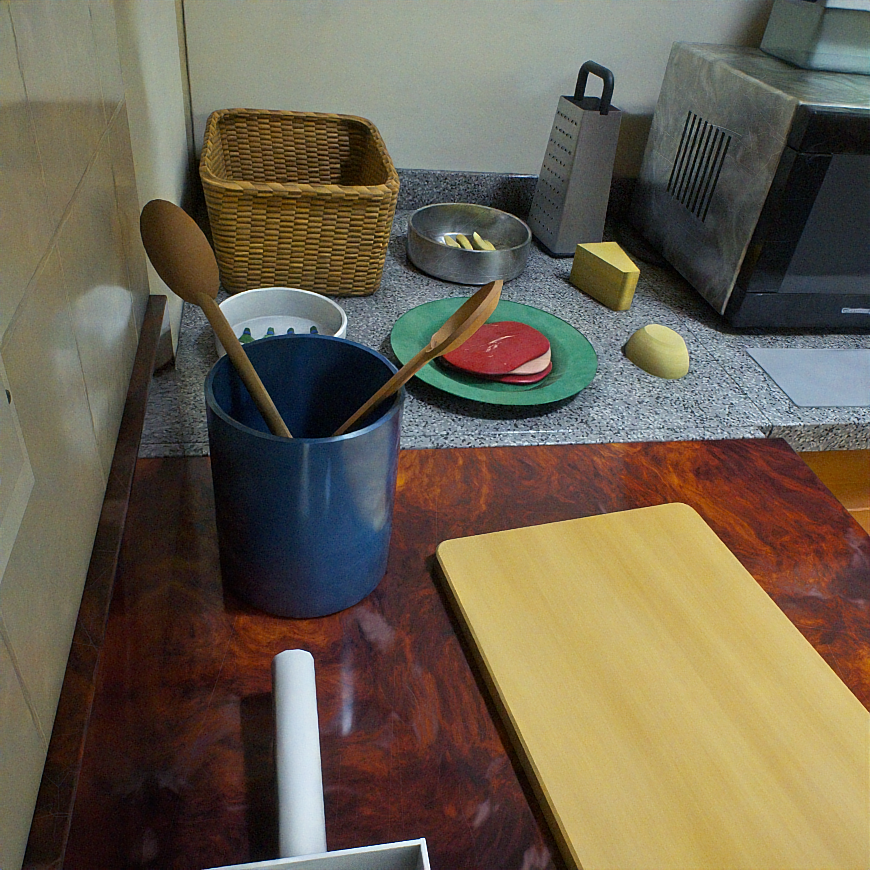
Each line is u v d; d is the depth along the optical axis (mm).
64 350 333
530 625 549
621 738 483
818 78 959
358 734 486
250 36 1042
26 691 269
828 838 445
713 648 549
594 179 1073
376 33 1068
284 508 487
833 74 994
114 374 440
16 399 268
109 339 429
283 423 535
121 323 466
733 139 954
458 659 539
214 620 544
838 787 472
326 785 457
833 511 715
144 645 440
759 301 950
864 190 892
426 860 390
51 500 307
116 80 473
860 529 698
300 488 477
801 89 890
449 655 541
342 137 1107
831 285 966
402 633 552
